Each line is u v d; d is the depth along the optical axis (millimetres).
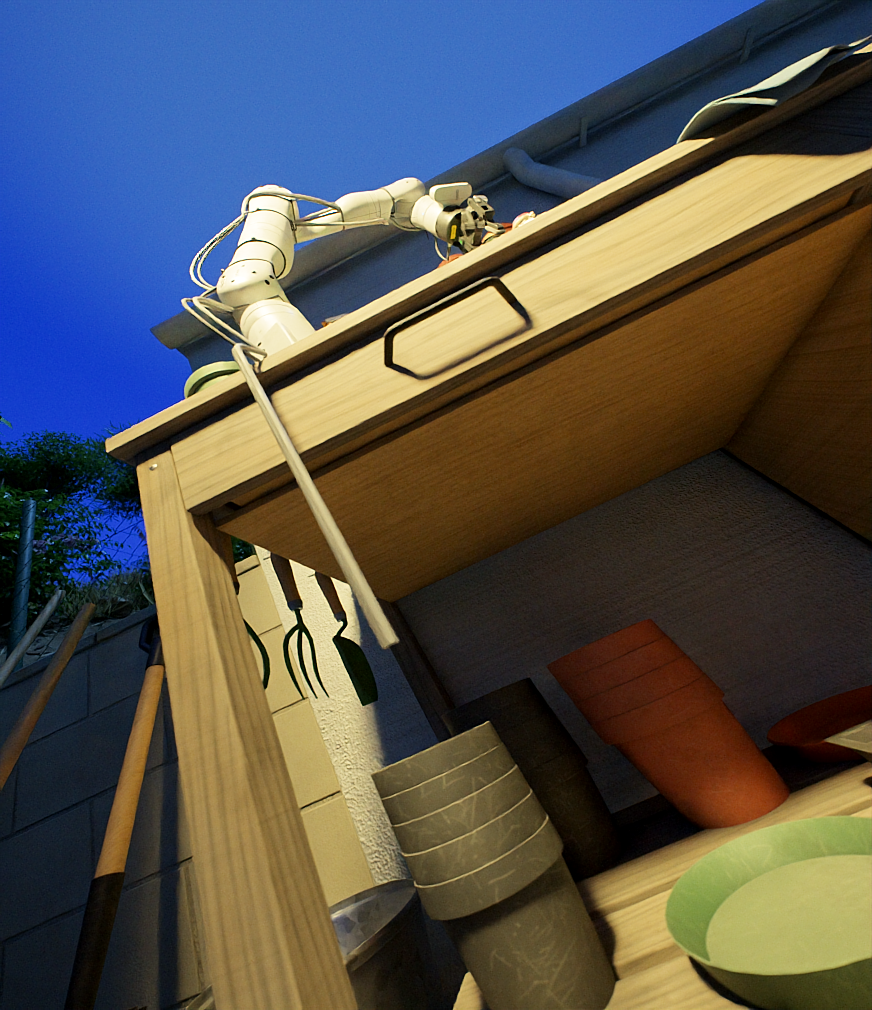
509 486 598
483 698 535
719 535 766
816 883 280
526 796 334
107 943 538
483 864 289
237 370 541
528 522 749
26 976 736
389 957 425
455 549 725
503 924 275
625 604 754
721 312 440
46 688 875
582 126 1596
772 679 638
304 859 249
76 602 2879
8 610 2839
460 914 280
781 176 383
